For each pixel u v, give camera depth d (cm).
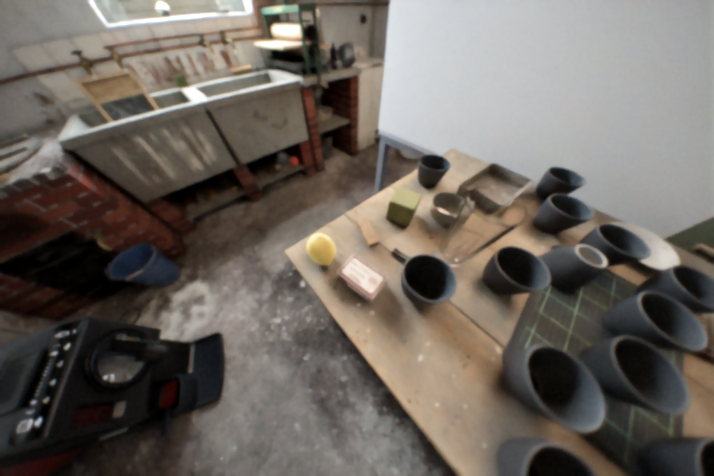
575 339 27.6
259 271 130.1
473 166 58.6
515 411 23.1
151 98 116.8
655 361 20.8
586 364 23.3
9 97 88.4
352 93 169.7
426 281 33.7
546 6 38.7
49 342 48.3
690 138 33.9
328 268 36.8
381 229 42.8
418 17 57.3
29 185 71.1
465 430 22.2
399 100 78.8
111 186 102.8
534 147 54.7
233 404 85.7
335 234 42.1
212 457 74.5
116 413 53.1
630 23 32.2
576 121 45.3
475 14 47.8
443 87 63.8
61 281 96.9
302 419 82.5
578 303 31.1
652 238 37.9
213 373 92.5
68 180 78.8
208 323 108.8
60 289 99.4
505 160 62.3
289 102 137.5
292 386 90.1
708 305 25.5
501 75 51.1
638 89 35.8
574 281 30.2
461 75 58.1
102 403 51.1
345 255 38.6
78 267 98.8
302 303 115.7
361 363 95.6
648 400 19.9
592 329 28.4
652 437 20.3
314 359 97.2
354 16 177.3
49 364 45.5
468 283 34.2
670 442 17.3
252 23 135.2
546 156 53.7
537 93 47.8
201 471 71.8
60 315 107.2
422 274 33.7
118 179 102.0
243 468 72.7
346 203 172.6
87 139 84.7
